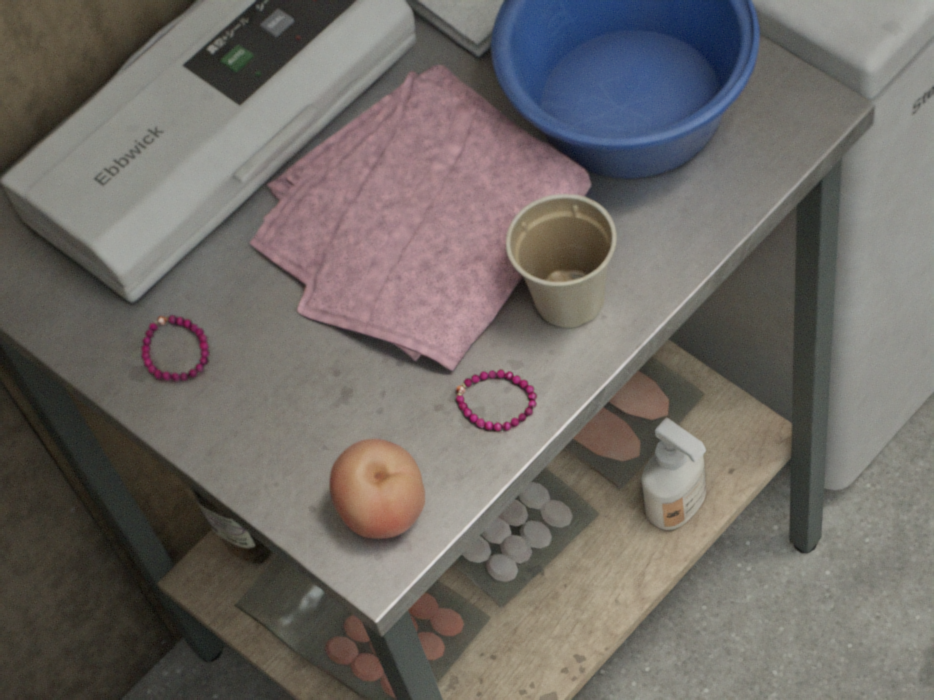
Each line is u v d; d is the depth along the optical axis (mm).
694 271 1679
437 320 1638
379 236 1670
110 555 2266
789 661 2457
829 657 2456
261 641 2235
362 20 1730
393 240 1668
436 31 1803
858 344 2204
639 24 1782
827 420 2247
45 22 1704
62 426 1960
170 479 2272
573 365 1645
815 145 1729
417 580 1569
